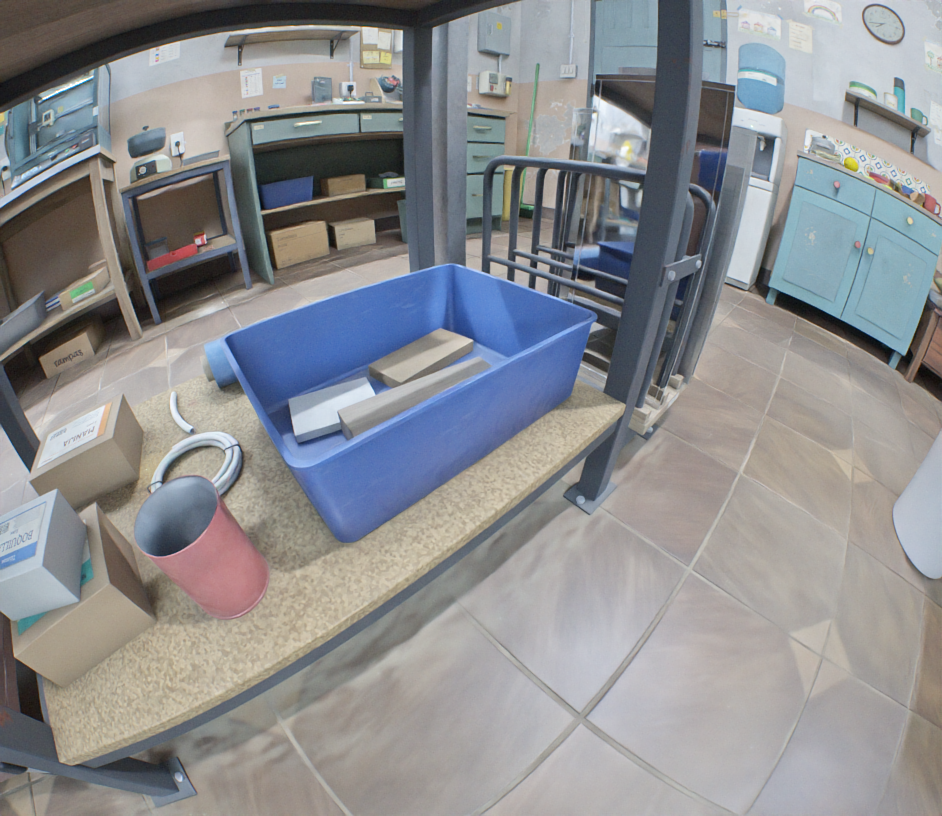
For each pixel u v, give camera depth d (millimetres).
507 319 536
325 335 476
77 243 1044
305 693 355
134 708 146
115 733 117
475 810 256
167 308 1392
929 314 865
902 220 823
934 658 217
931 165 672
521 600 482
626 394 483
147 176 999
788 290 1434
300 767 274
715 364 1025
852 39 619
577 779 284
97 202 776
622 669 396
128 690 157
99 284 976
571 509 612
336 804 244
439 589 495
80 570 172
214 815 176
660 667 390
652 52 1615
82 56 127
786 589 453
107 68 587
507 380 355
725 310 1413
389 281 513
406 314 558
